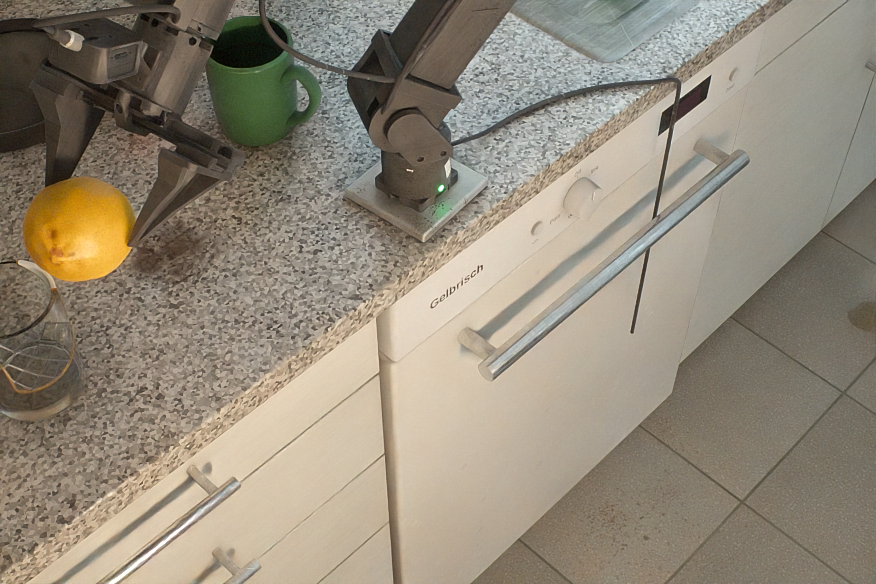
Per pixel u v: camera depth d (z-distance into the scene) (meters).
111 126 1.137
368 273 1.015
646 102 1.179
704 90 1.326
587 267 1.371
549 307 1.239
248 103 1.069
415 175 1.021
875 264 2.236
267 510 1.155
